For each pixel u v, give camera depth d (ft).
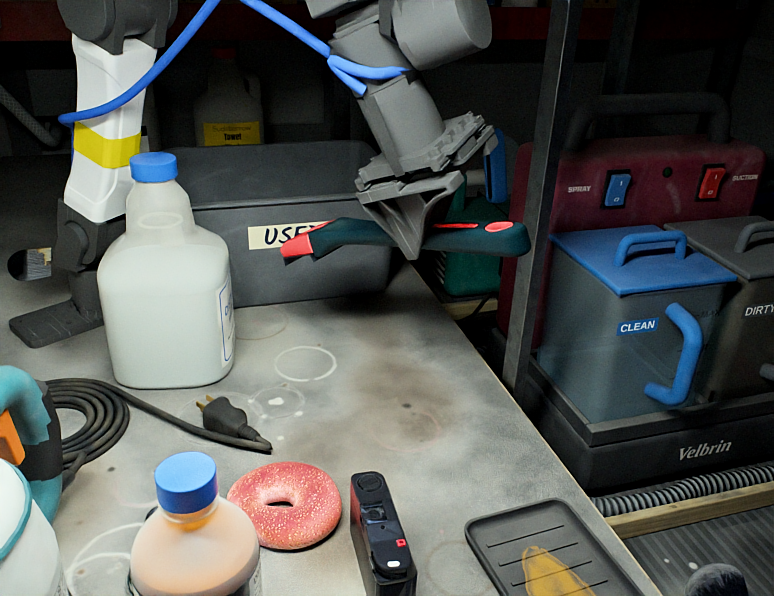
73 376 2.508
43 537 1.402
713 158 2.902
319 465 2.154
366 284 3.100
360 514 1.730
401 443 2.260
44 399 1.673
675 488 2.715
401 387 2.531
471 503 2.039
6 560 1.276
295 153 3.450
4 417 1.557
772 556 2.555
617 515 2.569
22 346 2.664
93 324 2.784
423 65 1.770
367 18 1.762
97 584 1.743
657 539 2.604
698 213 2.998
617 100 2.779
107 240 2.635
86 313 2.797
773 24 4.546
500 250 1.996
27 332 2.686
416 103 1.863
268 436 2.264
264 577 1.782
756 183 3.018
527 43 5.533
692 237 2.808
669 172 2.841
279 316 2.943
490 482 2.119
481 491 2.084
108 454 2.158
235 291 2.926
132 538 1.875
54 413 1.726
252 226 2.790
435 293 4.259
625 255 2.525
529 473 2.161
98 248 2.609
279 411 2.380
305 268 2.965
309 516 1.853
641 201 2.880
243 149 3.369
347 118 4.087
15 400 1.572
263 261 2.888
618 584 1.790
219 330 2.420
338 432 2.296
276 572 1.797
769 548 2.589
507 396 2.509
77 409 2.332
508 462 2.201
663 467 2.790
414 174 1.983
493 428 2.347
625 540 2.595
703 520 2.690
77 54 2.267
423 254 4.676
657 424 2.670
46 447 1.720
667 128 5.612
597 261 2.567
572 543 1.898
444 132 1.934
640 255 2.631
